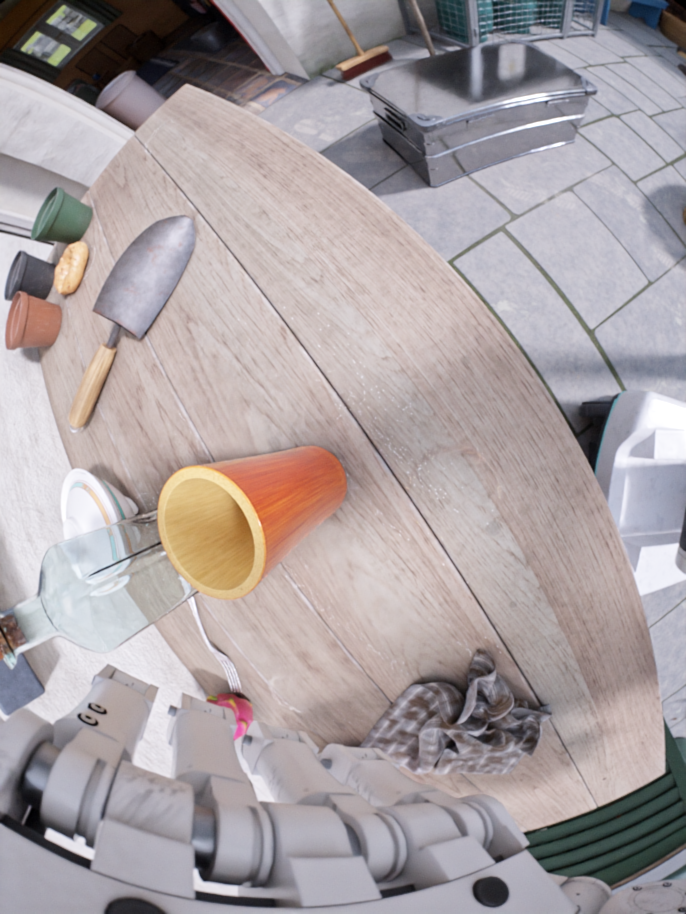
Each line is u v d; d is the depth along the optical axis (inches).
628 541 23.54
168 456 12.76
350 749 2.42
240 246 10.44
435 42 25.72
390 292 9.14
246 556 7.26
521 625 9.20
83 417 13.46
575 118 19.65
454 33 21.75
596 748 8.32
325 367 10.12
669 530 22.65
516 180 31.21
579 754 8.64
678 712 29.03
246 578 5.90
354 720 11.95
